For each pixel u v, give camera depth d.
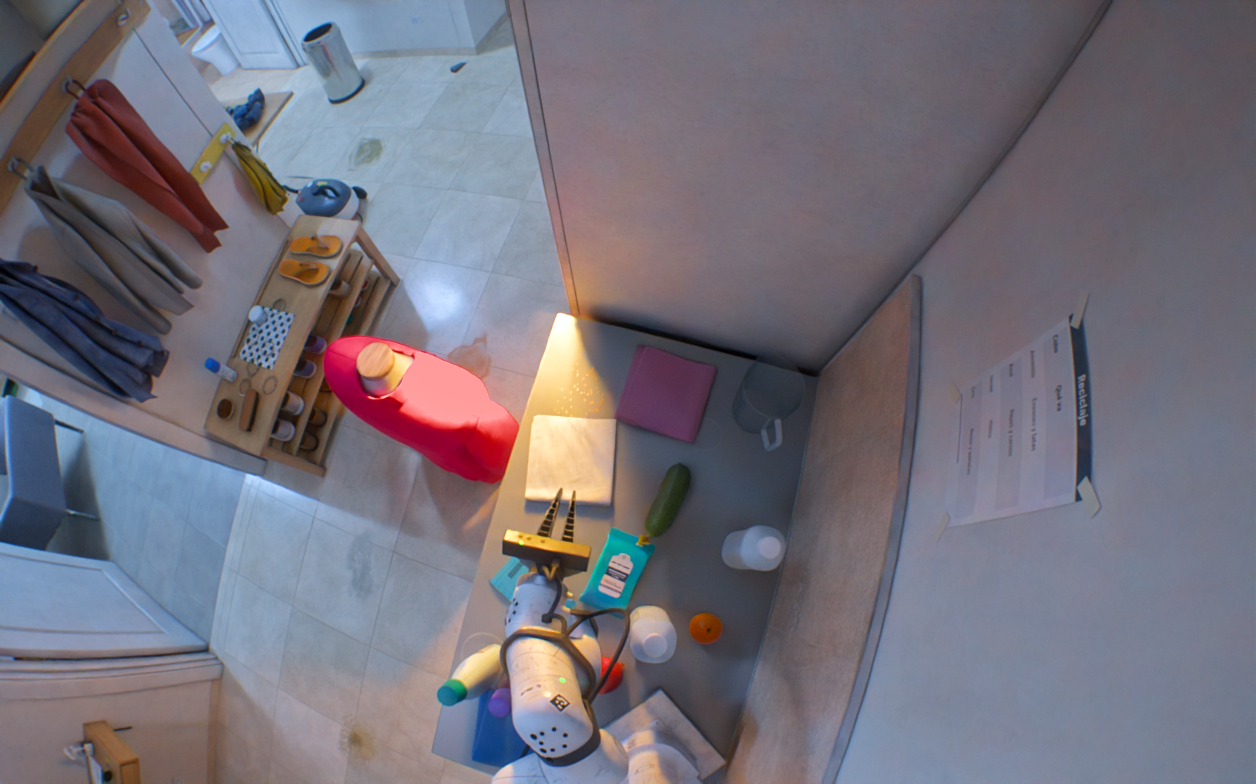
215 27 2.486
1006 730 0.240
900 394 0.604
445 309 2.085
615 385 1.033
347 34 2.460
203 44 2.410
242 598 1.709
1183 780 0.072
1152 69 0.160
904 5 0.308
